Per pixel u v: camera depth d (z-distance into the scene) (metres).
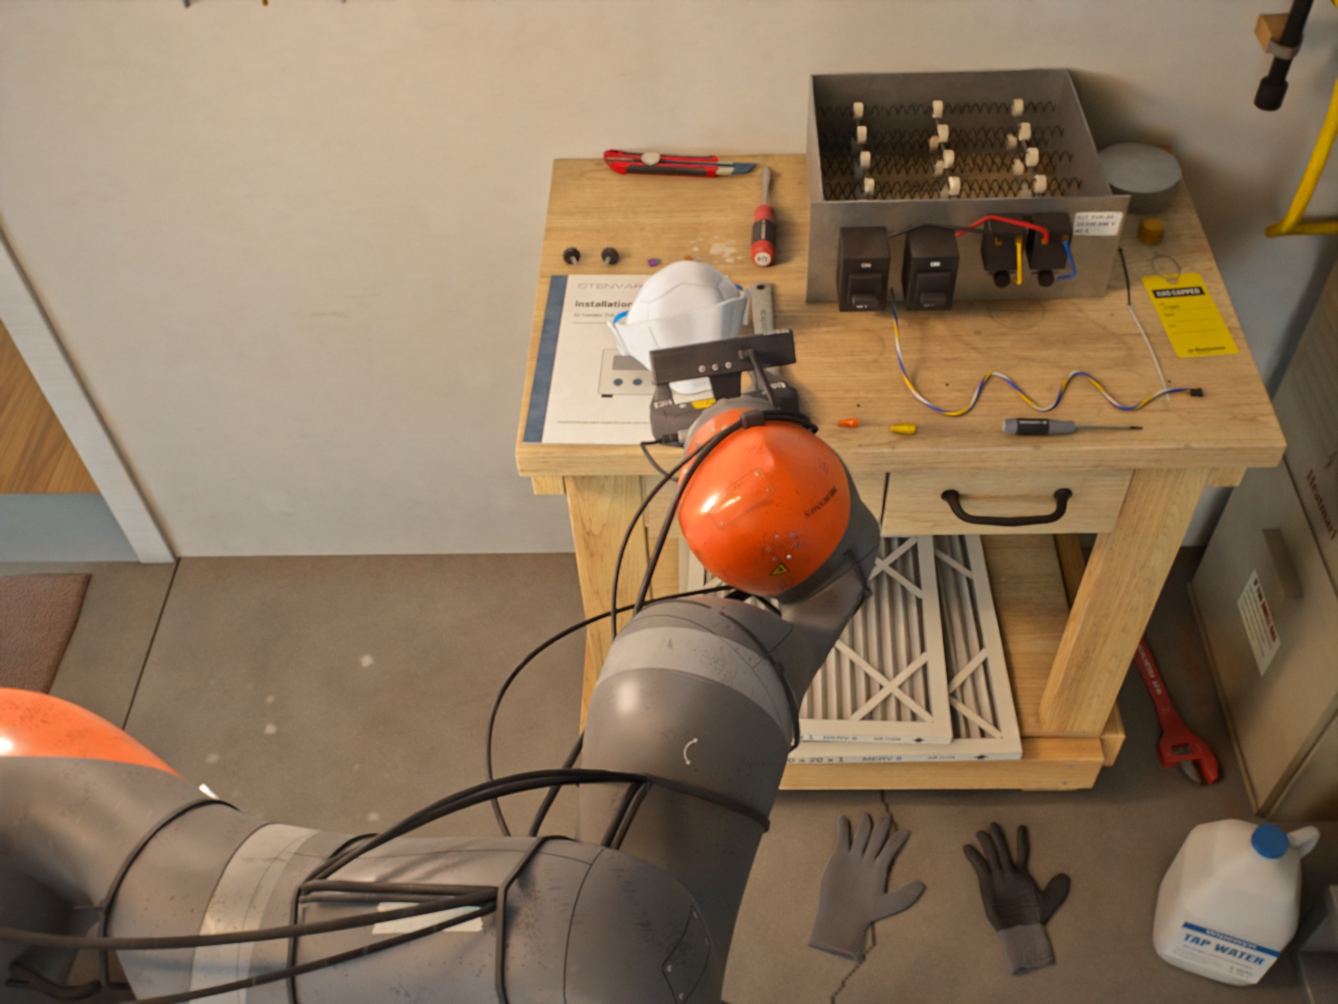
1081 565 2.127
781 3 1.568
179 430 2.167
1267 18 1.559
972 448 1.375
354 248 1.866
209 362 2.045
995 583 2.088
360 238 1.852
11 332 1.982
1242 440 1.367
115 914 0.734
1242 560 2.040
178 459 2.223
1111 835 2.003
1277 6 1.560
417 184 1.779
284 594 2.365
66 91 1.678
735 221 1.638
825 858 1.996
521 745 2.144
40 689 2.245
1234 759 2.078
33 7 1.589
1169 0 1.556
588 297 1.550
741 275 1.570
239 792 2.109
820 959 1.896
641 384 1.452
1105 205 1.425
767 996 1.864
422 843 0.725
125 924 0.729
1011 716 1.908
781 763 0.826
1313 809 1.972
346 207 1.811
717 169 1.689
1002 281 1.491
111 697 2.236
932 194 1.599
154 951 0.715
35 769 0.779
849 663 1.959
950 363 1.459
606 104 1.678
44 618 2.344
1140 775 2.066
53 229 1.849
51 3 1.584
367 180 1.775
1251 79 1.635
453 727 2.172
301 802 2.093
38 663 2.281
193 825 0.760
